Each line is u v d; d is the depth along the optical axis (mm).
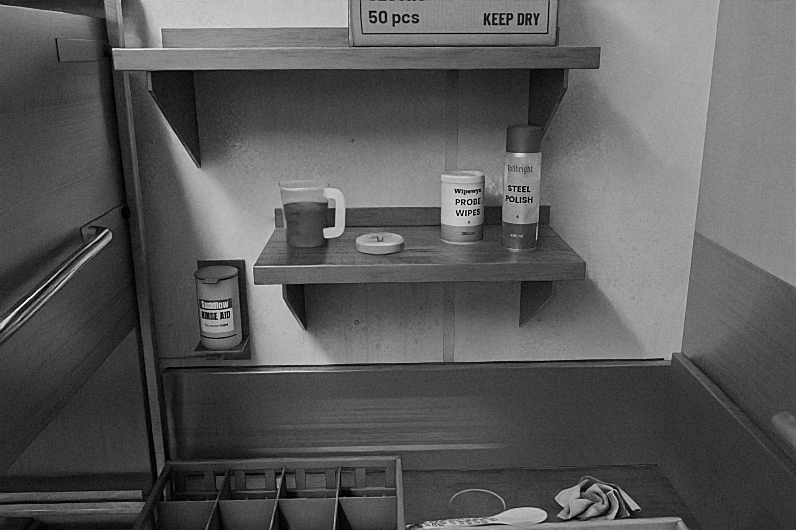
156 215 1526
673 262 1593
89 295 1229
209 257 1555
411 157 1510
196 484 1633
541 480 1643
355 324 1607
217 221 1534
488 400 1639
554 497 1580
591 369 1626
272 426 1640
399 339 1623
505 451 1678
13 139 980
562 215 1555
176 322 1594
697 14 1448
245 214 1532
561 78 1213
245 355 1612
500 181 1530
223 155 1495
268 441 1650
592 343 1641
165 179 1505
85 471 1602
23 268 1003
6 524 1589
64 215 1136
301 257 1305
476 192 1367
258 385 1610
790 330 1208
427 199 1536
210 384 1606
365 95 1471
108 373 1539
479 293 1599
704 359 1534
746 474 1291
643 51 1465
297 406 1628
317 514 1444
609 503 1522
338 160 1506
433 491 1604
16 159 987
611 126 1505
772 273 1262
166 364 1621
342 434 1651
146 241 1541
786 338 1221
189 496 1559
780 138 1231
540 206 1536
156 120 1471
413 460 1676
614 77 1477
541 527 1324
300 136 1490
